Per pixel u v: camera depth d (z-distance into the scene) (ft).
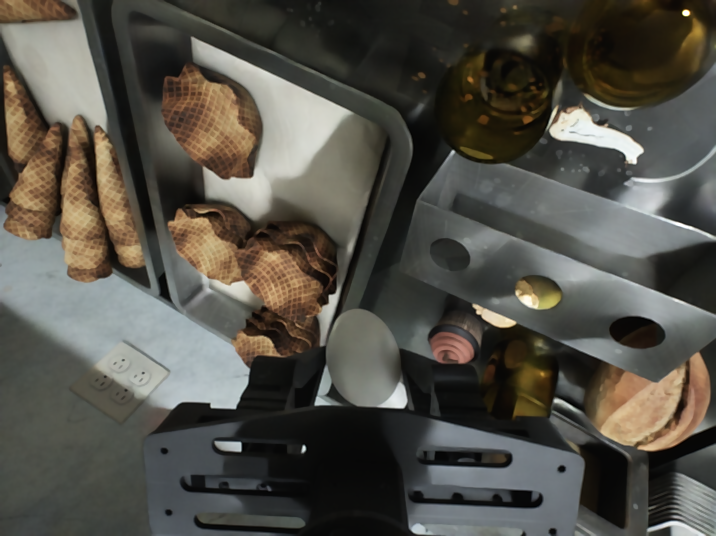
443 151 1.348
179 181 1.926
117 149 1.792
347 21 1.234
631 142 1.085
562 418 1.736
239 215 1.948
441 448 0.524
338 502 0.416
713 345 1.337
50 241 2.987
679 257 1.212
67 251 2.233
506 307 1.196
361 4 1.187
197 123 1.657
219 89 1.578
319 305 1.697
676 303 0.958
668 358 1.057
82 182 2.097
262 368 0.607
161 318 2.782
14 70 2.136
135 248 2.347
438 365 0.612
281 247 1.619
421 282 1.758
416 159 1.411
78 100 2.040
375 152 1.450
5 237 2.935
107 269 2.407
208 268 2.116
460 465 0.476
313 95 1.422
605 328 1.088
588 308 1.074
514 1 1.022
